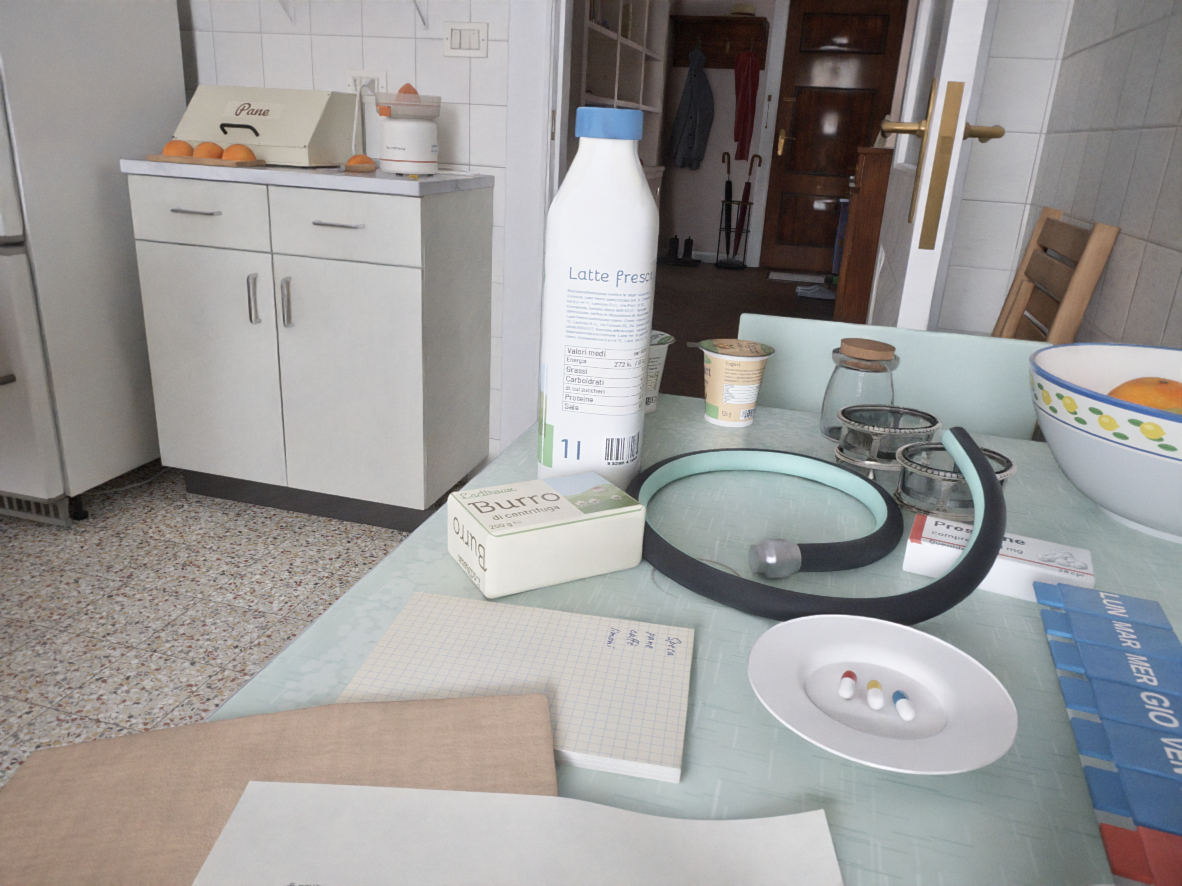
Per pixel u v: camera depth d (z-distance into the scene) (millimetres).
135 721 1501
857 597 497
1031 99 1896
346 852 296
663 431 756
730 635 451
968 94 1153
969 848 322
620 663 409
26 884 281
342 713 360
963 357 1028
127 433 2286
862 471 689
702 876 301
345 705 364
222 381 2174
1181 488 541
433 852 298
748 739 374
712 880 300
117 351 2214
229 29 2339
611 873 295
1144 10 1358
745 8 6475
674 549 501
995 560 493
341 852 296
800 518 597
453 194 2045
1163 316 1110
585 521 483
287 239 2002
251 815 310
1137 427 540
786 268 7241
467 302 2215
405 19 2205
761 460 667
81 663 1648
